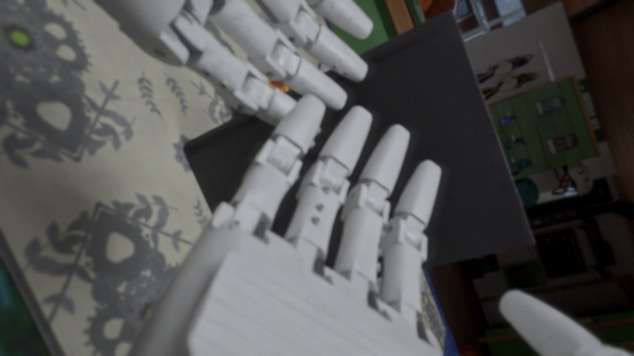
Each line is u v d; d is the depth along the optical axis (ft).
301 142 0.432
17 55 0.740
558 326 0.351
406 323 0.349
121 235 0.814
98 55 0.906
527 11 15.582
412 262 0.442
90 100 0.850
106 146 0.849
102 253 0.766
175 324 0.188
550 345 0.347
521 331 0.384
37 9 0.806
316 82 0.538
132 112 0.942
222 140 0.994
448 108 0.767
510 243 0.802
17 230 0.649
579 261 17.223
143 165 0.921
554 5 9.532
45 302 0.652
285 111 0.501
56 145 0.752
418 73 0.772
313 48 0.547
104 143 0.847
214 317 0.174
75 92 0.824
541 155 8.474
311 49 0.548
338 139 0.472
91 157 0.810
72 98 0.813
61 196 0.731
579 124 8.059
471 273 18.128
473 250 0.835
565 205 16.915
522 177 8.732
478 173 0.781
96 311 0.721
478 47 10.400
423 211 0.497
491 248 0.819
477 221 0.811
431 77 0.764
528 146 8.527
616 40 12.709
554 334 0.347
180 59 0.382
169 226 0.933
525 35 9.925
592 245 16.454
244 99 0.463
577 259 17.234
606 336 14.477
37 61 0.771
